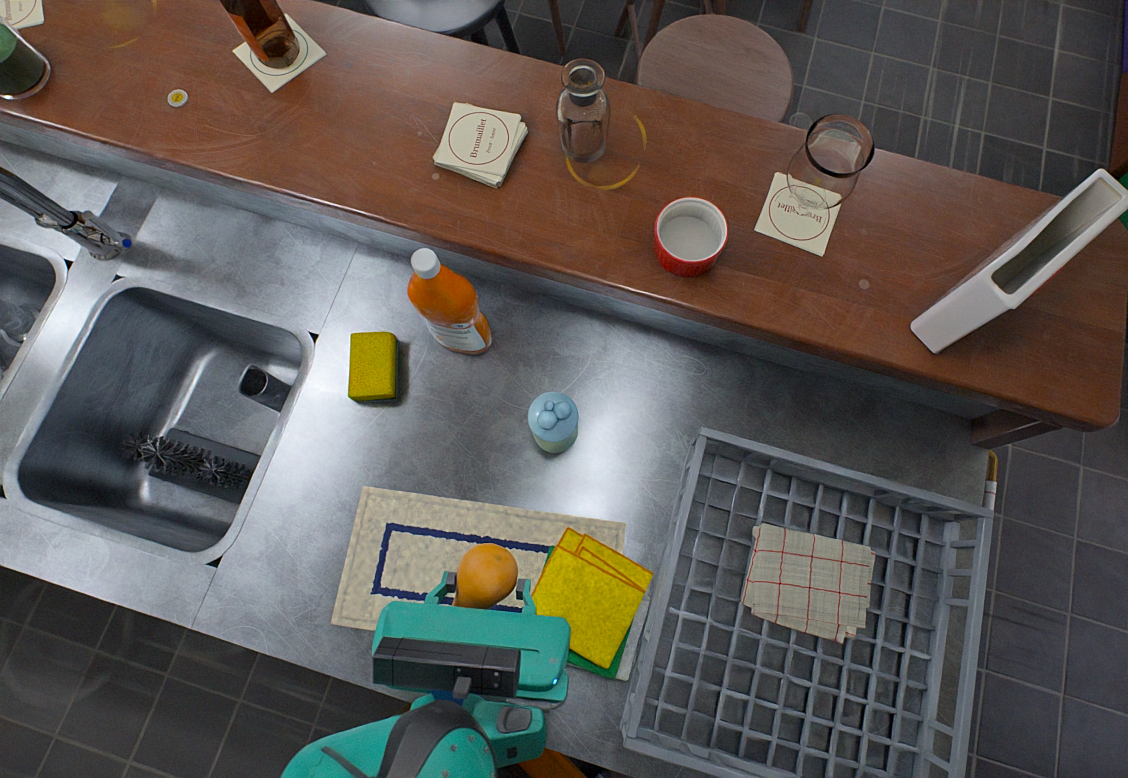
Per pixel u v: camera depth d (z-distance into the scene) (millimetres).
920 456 971
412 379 992
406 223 842
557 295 1012
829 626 885
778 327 811
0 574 1756
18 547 916
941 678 887
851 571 902
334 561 917
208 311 1051
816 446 973
